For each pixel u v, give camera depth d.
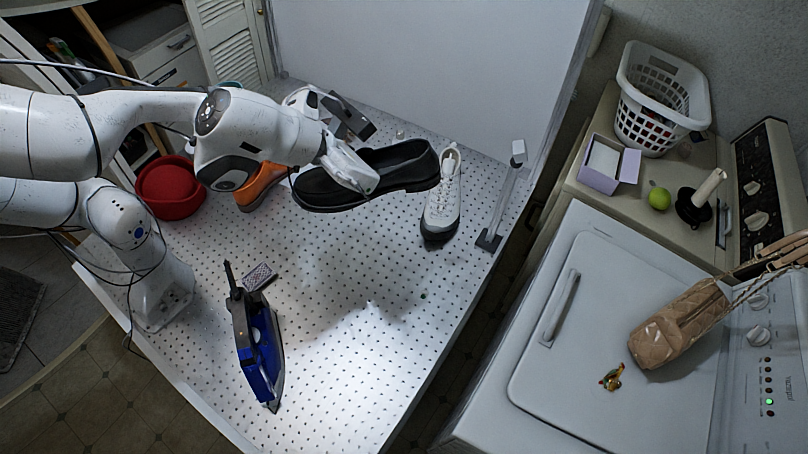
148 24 1.505
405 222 1.072
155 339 0.819
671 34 1.136
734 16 0.987
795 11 0.916
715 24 1.029
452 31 0.966
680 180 1.078
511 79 0.985
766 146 1.020
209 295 0.906
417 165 0.685
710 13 1.016
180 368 0.786
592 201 1.014
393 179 0.708
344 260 0.992
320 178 0.717
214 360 0.810
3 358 1.386
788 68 1.000
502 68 0.975
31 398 1.349
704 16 1.031
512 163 0.787
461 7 0.896
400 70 1.165
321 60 1.308
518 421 0.667
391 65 1.168
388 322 0.902
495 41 0.924
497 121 1.117
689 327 0.613
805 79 0.998
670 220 0.975
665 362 0.647
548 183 2.040
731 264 0.897
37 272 1.703
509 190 0.852
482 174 1.192
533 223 2.091
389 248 1.021
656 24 1.144
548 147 1.047
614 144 1.060
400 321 0.905
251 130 0.461
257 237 1.017
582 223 0.948
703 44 1.091
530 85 0.967
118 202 0.592
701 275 0.872
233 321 0.726
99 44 1.229
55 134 0.333
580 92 1.553
